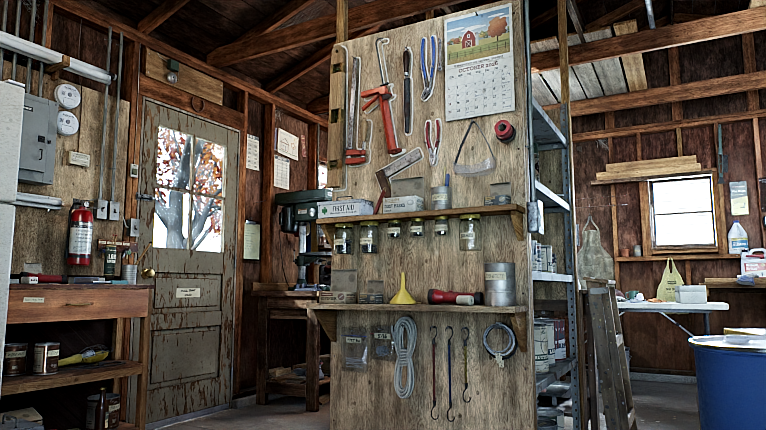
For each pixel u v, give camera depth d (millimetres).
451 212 1848
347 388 2107
